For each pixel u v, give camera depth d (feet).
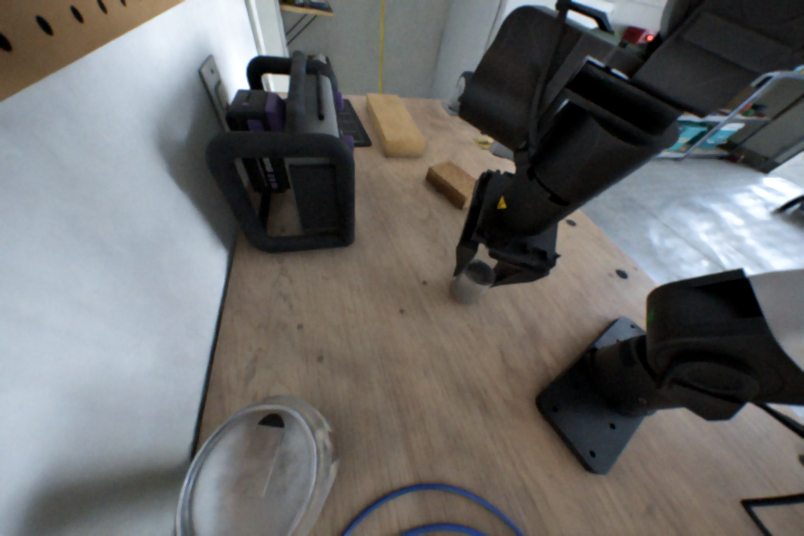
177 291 0.658
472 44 4.933
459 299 1.006
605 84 0.437
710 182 9.159
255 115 0.876
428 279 1.070
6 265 0.319
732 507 0.695
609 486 0.690
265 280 0.967
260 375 0.756
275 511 0.322
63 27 0.346
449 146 1.910
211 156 0.672
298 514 0.324
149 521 0.488
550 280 1.155
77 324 0.397
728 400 0.531
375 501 0.613
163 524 0.521
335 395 0.747
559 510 0.645
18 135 0.348
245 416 0.383
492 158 1.872
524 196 0.626
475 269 0.996
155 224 0.604
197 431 0.673
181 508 0.309
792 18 0.265
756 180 9.844
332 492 0.613
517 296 1.071
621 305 1.113
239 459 0.349
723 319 0.536
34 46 0.306
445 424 0.735
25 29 0.298
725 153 10.500
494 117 0.527
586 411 0.776
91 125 0.463
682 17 0.314
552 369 0.884
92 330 0.420
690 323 0.559
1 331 0.307
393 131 1.676
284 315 0.886
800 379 0.461
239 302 0.896
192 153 0.820
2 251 0.316
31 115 0.367
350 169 0.794
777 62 0.282
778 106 9.968
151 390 0.531
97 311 0.432
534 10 0.421
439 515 0.611
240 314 0.869
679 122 9.109
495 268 0.965
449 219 1.347
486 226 0.725
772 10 0.269
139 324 0.520
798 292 0.472
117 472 0.434
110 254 0.471
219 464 0.344
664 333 0.588
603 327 1.025
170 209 0.669
